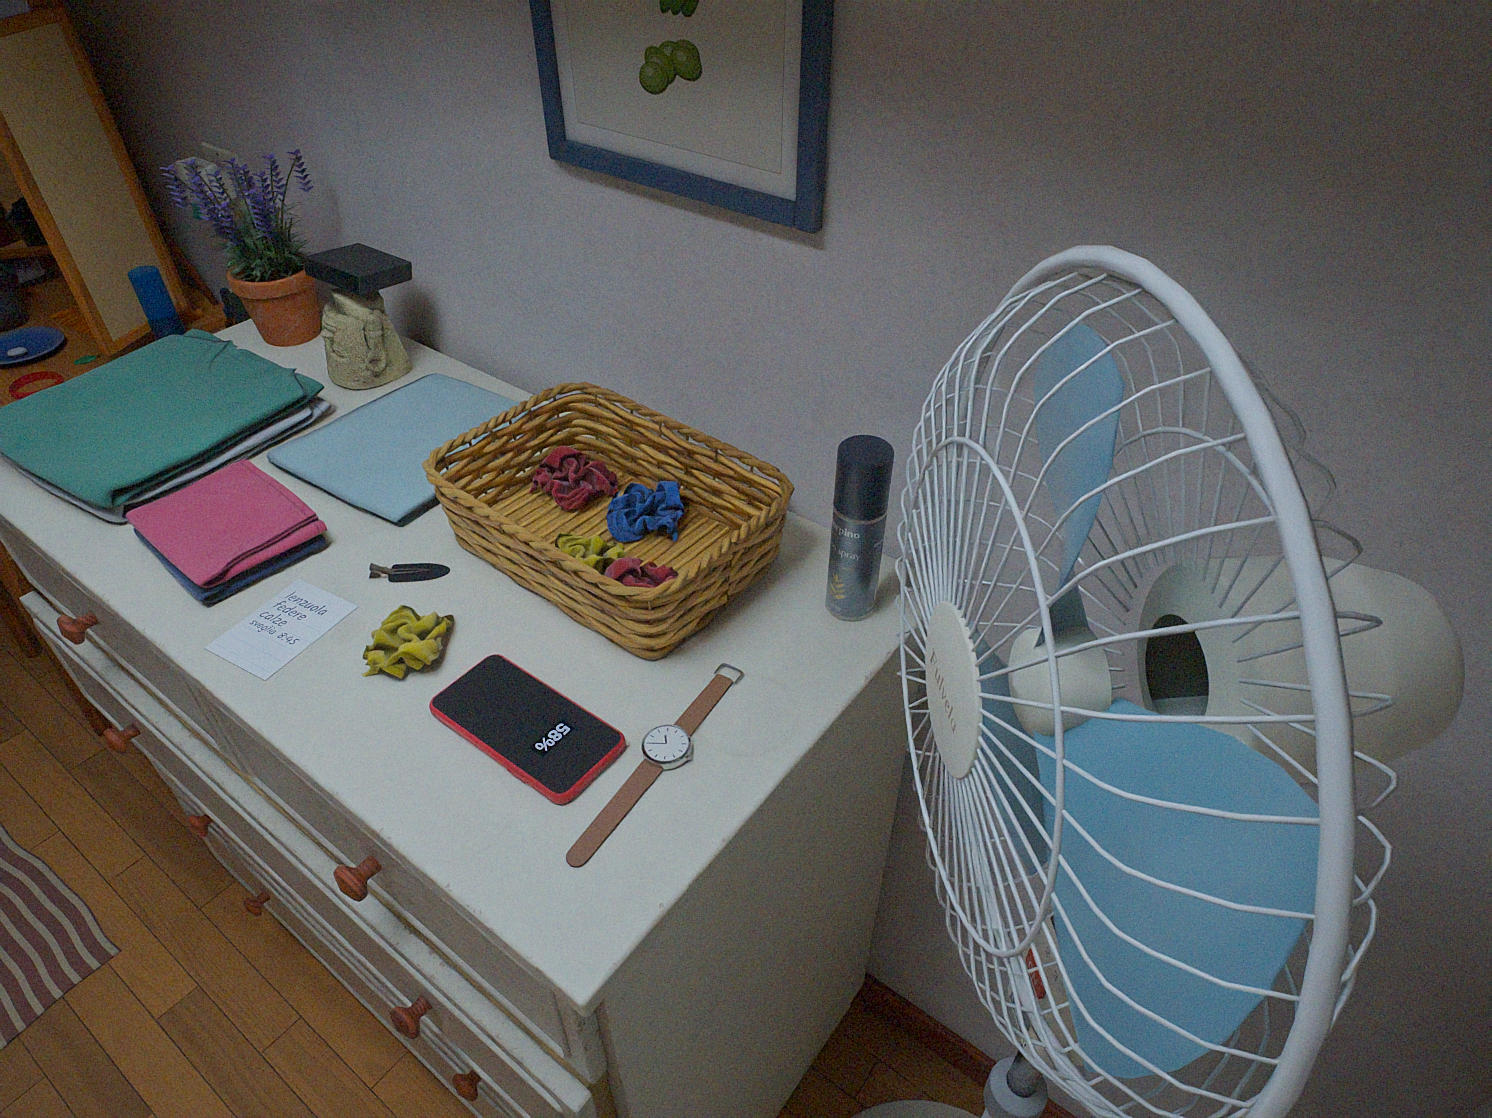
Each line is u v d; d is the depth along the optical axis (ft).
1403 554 2.025
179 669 2.589
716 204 2.592
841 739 2.698
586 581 2.442
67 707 6.173
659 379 3.205
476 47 2.900
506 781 2.268
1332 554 2.118
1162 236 1.980
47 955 4.897
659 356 3.143
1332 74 1.664
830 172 2.380
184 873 5.270
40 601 3.682
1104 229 2.044
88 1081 4.452
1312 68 1.677
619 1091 2.454
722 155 2.520
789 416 2.924
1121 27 1.823
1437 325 1.767
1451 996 2.564
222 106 3.987
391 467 3.189
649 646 2.532
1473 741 2.149
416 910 2.514
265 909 5.109
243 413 3.252
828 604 2.698
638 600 2.359
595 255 3.072
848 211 2.408
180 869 5.289
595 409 3.127
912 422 2.644
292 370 3.509
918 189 2.259
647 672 2.534
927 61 2.084
